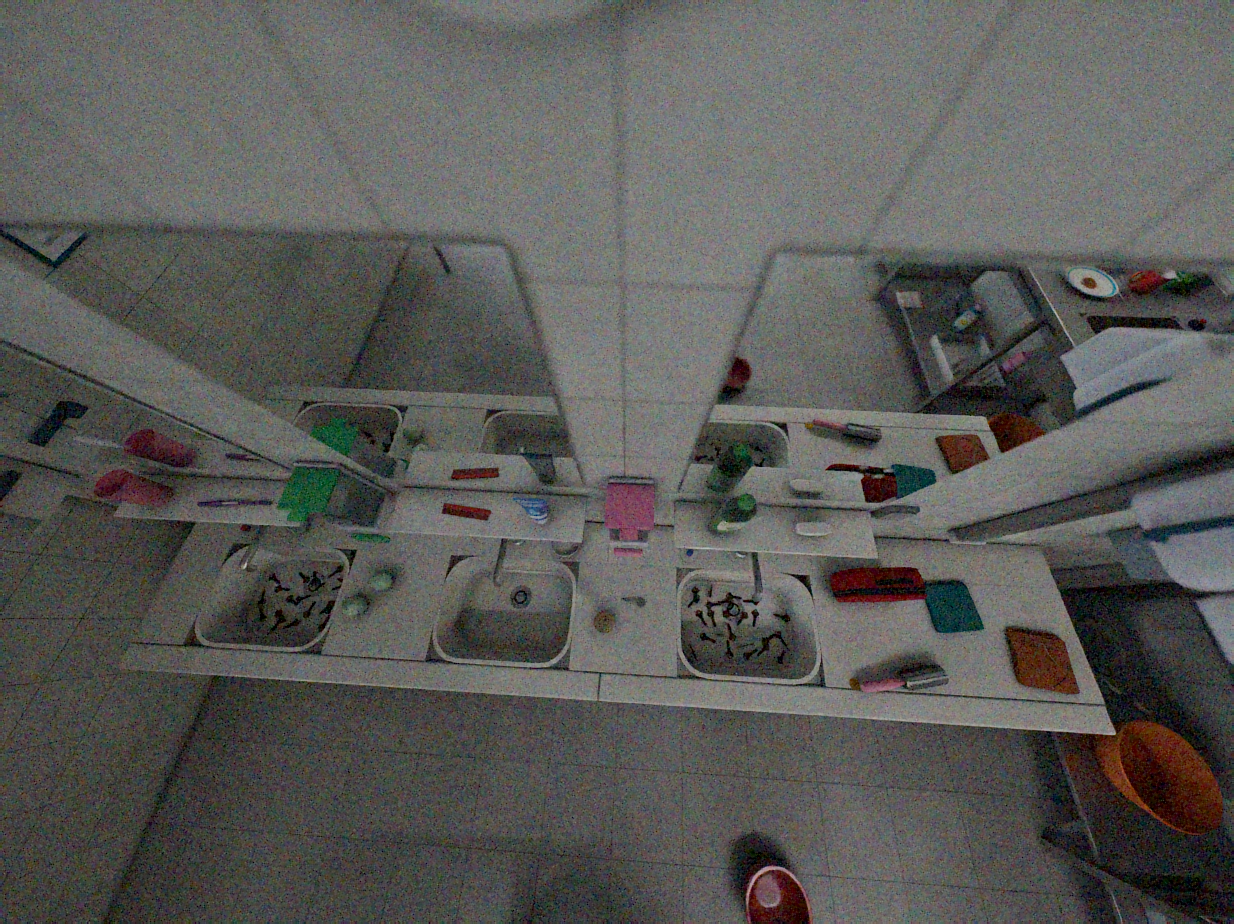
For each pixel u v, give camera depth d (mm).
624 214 284
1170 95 207
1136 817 1393
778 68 206
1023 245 289
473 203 283
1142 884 1452
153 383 555
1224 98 207
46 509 985
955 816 1541
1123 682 1577
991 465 655
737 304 358
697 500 935
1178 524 541
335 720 1692
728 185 262
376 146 251
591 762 1623
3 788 1176
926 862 1482
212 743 1658
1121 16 182
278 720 1693
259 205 294
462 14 172
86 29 207
